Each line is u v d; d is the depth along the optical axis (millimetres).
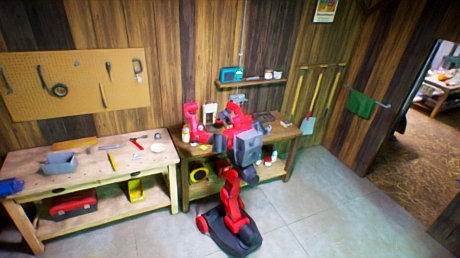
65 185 2144
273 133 3048
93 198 2572
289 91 3498
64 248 2543
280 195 3394
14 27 1928
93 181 2303
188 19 2426
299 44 3138
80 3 2017
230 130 2120
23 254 2460
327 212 3215
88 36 2160
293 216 3117
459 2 2432
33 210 2832
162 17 2323
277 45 3007
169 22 2371
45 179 2137
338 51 3476
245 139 1961
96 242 2624
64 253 2501
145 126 2852
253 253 2666
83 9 2046
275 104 3517
